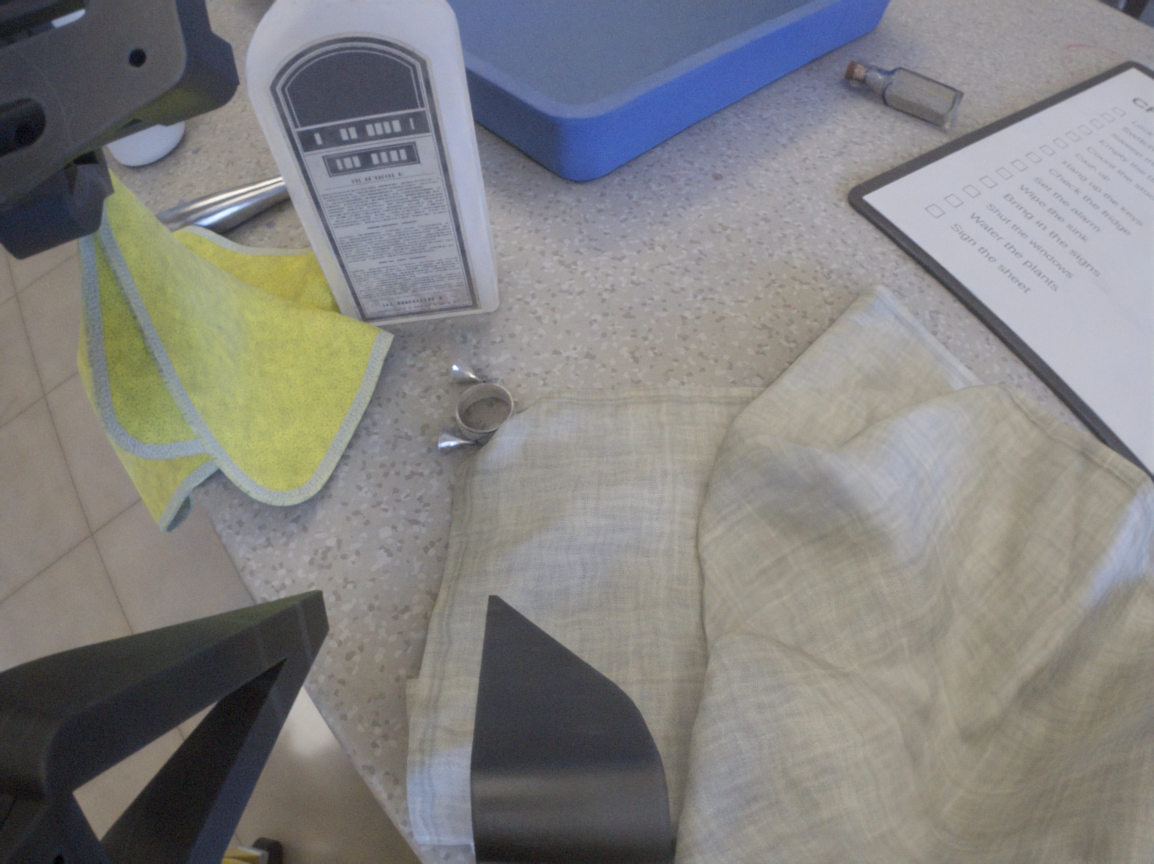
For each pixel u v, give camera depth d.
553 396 0.260
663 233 0.306
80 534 1.133
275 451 0.245
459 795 0.179
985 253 0.292
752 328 0.279
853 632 0.204
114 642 0.095
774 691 0.182
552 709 0.082
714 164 0.329
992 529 0.222
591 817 0.064
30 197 0.112
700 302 0.286
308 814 0.907
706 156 0.332
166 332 0.211
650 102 0.298
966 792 0.185
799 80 0.367
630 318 0.283
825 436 0.234
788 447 0.208
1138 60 0.396
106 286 0.190
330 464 0.250
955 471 0.222
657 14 0.399
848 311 0.263
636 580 0.219
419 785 0.181
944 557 0.213
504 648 0.105
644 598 0.217
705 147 0.336
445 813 0.179
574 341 0.278
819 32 0.350
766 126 0.344
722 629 0.213
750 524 0.224
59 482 1.188
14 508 1.162
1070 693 0.198
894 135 0.342
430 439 0.258
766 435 0.216
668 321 0.281
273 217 0.323
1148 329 0.270
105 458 1.211
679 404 0.258
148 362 0.205
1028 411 0.234
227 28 0.432
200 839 0.093
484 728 0.076
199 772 0.102
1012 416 0.234
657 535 0.227
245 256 0.306
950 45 0.393
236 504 0.247
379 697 0.212
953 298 0.285
